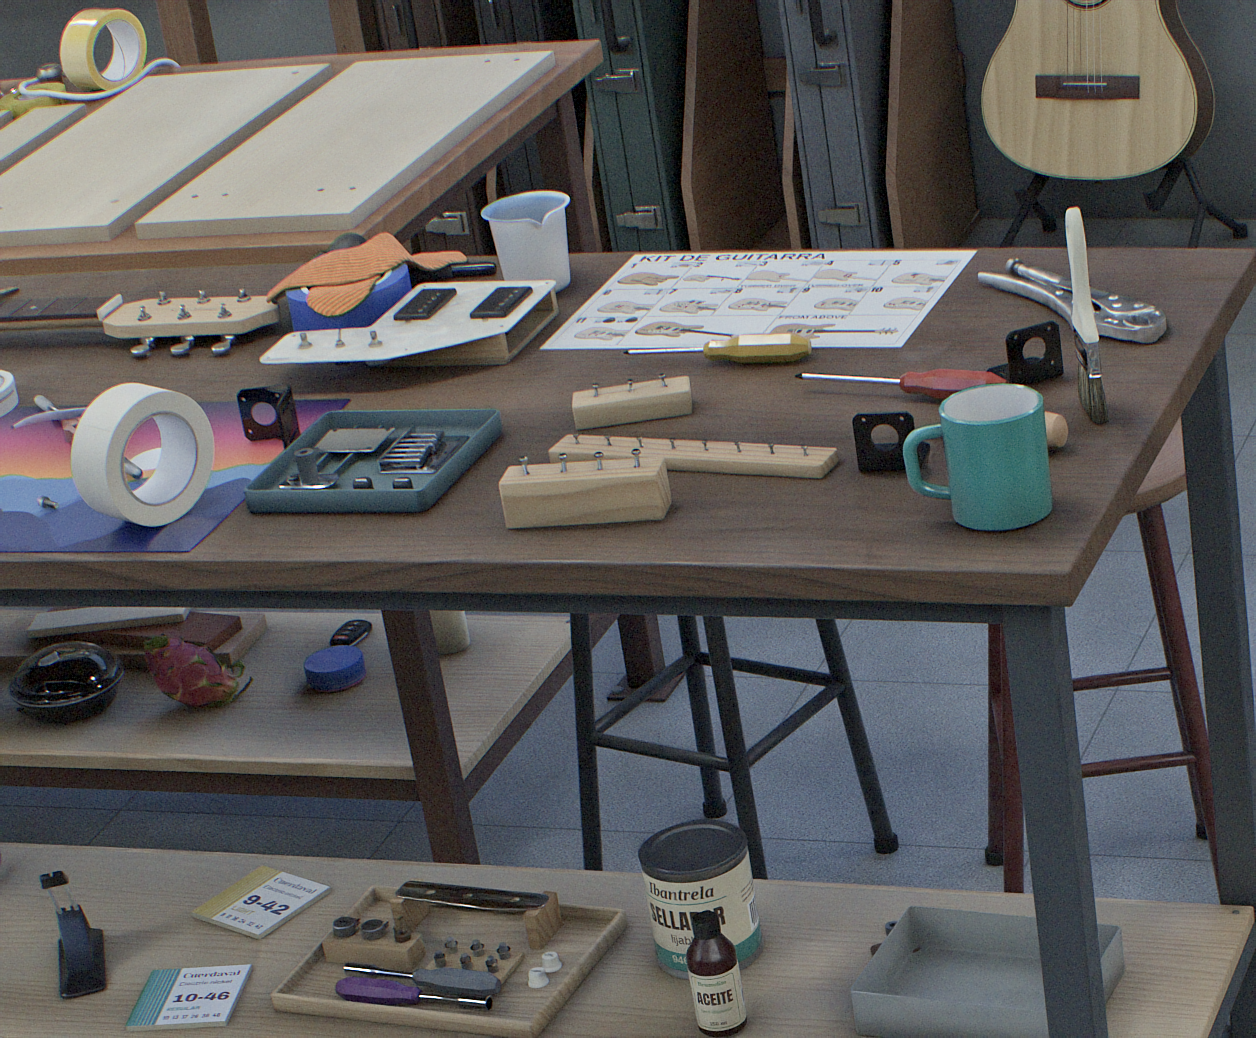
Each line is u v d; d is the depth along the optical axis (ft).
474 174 12.176
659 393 9.305
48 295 11.062
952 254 10.208
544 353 9.900
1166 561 11.294
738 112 18.315
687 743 13.766
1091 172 17.442
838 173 17.426
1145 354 9.330
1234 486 10.284
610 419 9.325
